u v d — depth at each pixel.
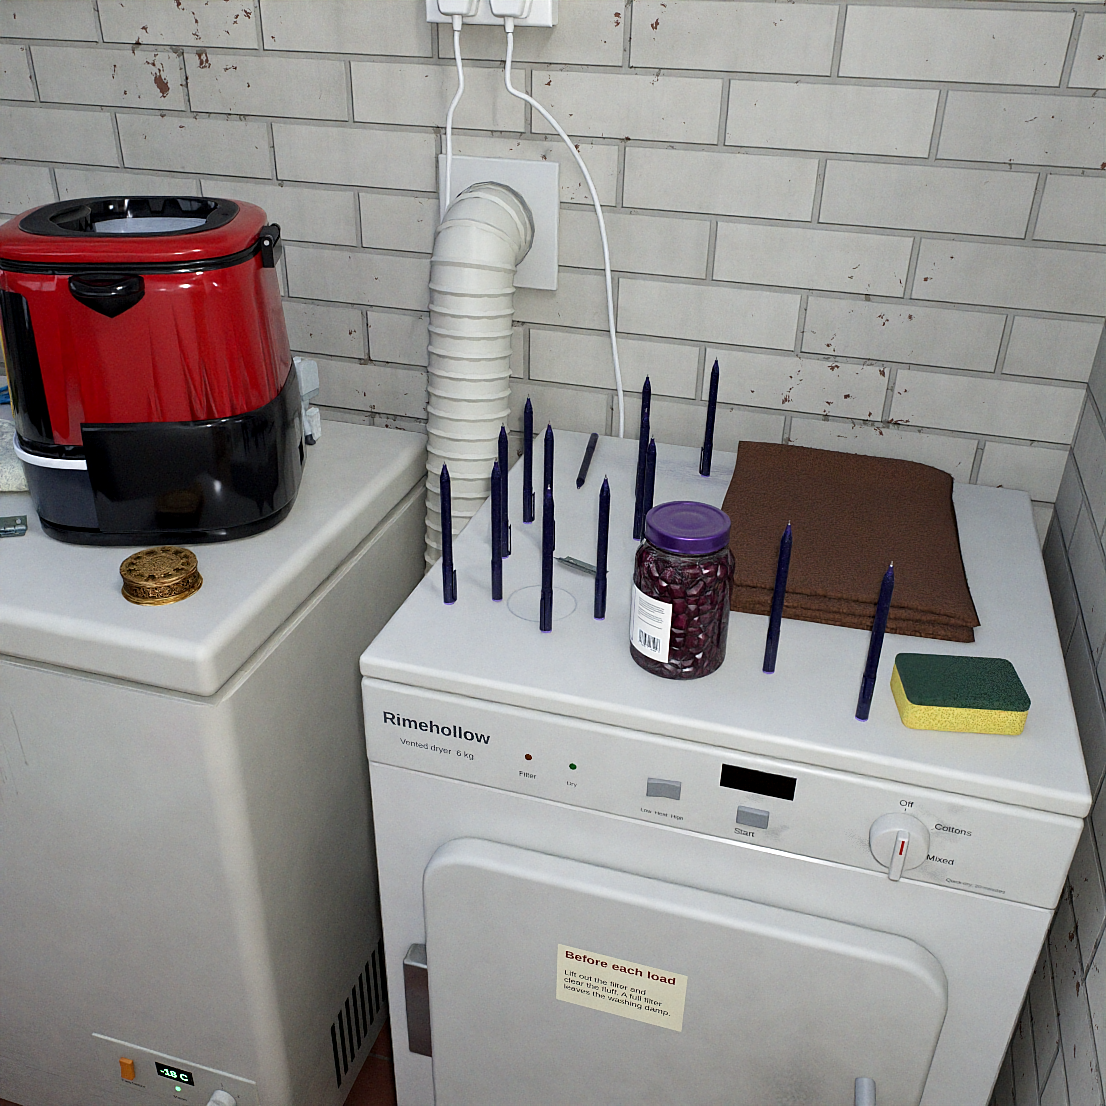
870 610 0.988
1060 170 1.119
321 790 1.222
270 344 1.086
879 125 1.148
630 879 0.954
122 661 0.976
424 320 1.405
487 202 1.221
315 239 1.397
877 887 0.897
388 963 1.131
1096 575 1.032
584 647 0.959
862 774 0.846
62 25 1.360
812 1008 0.933
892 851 0.848
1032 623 1.007
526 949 1.004
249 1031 1.201
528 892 0.968
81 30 1.356
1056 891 0.844
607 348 1.351
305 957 1.252
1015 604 1.037
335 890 1.307
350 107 1.303
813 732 0.860
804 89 1.152
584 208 1.278
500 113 1.255
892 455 1.310
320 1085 1.358
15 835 1.156
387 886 1.074
